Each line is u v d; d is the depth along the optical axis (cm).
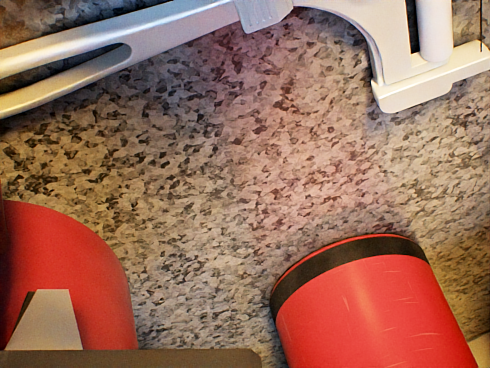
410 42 30.4
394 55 29.2
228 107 30.6
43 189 31.5
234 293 41.8
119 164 31.5
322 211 37.9
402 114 33.7
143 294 39.5
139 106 29.3
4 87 26.8
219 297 41.7
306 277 39.8
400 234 41.5
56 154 30.1
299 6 27.5
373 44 28.8
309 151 34.0
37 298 15.5
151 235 35.8
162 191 33.5
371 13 27.2
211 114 30.6
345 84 31.3
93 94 28.2
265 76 29.8
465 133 36.0
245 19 25.5
